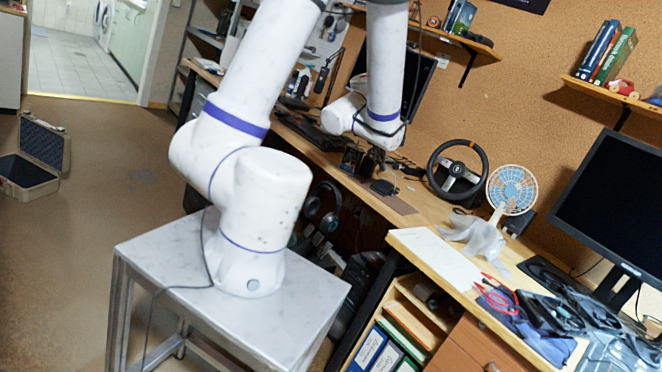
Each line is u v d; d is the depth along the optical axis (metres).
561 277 1.295
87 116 2.938
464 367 0.998
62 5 5.318
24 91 2.868
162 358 1.179
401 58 0.916
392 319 1.357
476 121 1.814
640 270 1.017
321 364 1.555
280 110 1.993
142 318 1.431
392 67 0.924
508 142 1.698
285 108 2.109
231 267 0.786
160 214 2.115
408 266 1.671
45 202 1.811
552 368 0.800
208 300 0.756
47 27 5.348
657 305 1.269
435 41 1.963
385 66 0.921
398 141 1.155
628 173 1.069
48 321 1.244
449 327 1.152
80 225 1.767
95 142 2.591
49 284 1.387
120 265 0.797
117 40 4.587
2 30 2.171
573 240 1.489
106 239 1.755
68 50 4.568
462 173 1.601
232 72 0.799
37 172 1.876
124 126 3.022
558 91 1.519
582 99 1.449
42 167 1.928
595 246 1.113
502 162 1.723
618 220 1.077
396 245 1.137
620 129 1.350
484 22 1.753
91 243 1.689
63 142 1.863
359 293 1.560
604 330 0.966
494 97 1.740
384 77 0.949
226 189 0.763
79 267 1.530
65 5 5.344
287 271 0.943
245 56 0.784
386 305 1.320
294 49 0.800
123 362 0.961
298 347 0.728
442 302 1.273
